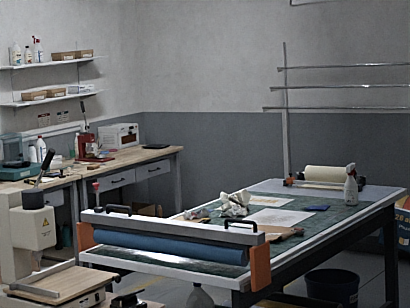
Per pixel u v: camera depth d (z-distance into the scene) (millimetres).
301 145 6557
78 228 3879
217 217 4290
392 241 4606
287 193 4738
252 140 6874
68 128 6877
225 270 3353
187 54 7213
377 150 6116
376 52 6008
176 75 7333
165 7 7305
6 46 6300
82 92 6727
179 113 7374
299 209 4315
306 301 4442
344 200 4437
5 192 3120
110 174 6175
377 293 5364
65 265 3237
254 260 3204
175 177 6878
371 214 4171
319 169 4894
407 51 5847
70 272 3186
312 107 6010
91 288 2989
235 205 4339
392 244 4608
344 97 6237
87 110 7057
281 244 3672
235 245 3312
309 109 6459
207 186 7277
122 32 7393
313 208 4270
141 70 7611
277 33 6557
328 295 4544
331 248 3983
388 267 4646
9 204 3100
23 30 6434
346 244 4120
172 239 3553
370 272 5809
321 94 6368
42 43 6603
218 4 6907
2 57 6272
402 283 5519
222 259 3347
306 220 4069
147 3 7441
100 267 3855
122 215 3756
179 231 3489
